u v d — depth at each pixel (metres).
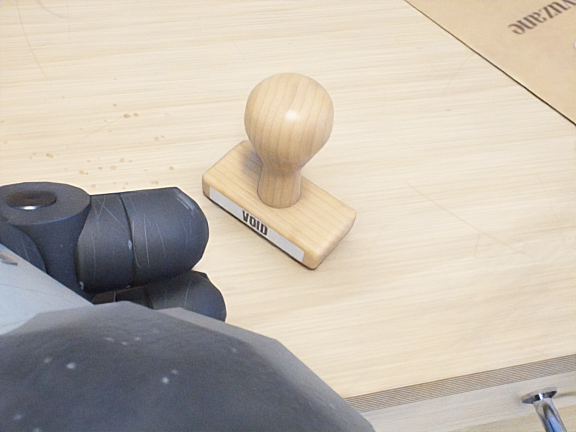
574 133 0.296
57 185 0.134
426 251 0.245
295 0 0.345
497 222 0.257
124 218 0.128
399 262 0.241
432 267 0.241
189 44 0.312
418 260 0.242
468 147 0.284
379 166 0.271
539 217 0.261
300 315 0.222
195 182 0.257
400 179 0.268
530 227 0.257
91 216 0.126
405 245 0.246
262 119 0.187
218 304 0.159
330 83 0.303
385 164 0.273
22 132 0.266
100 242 0.125
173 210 0.134
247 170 0.241
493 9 0.355
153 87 0.290
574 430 0.859
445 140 0.285
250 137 0.196
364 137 0.282
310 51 0.317
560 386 0.302
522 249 0.250
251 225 0.237
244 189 0.235
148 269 0.132
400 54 0.322
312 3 0.344
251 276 0.231
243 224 0.245
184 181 0.257
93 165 0.258
